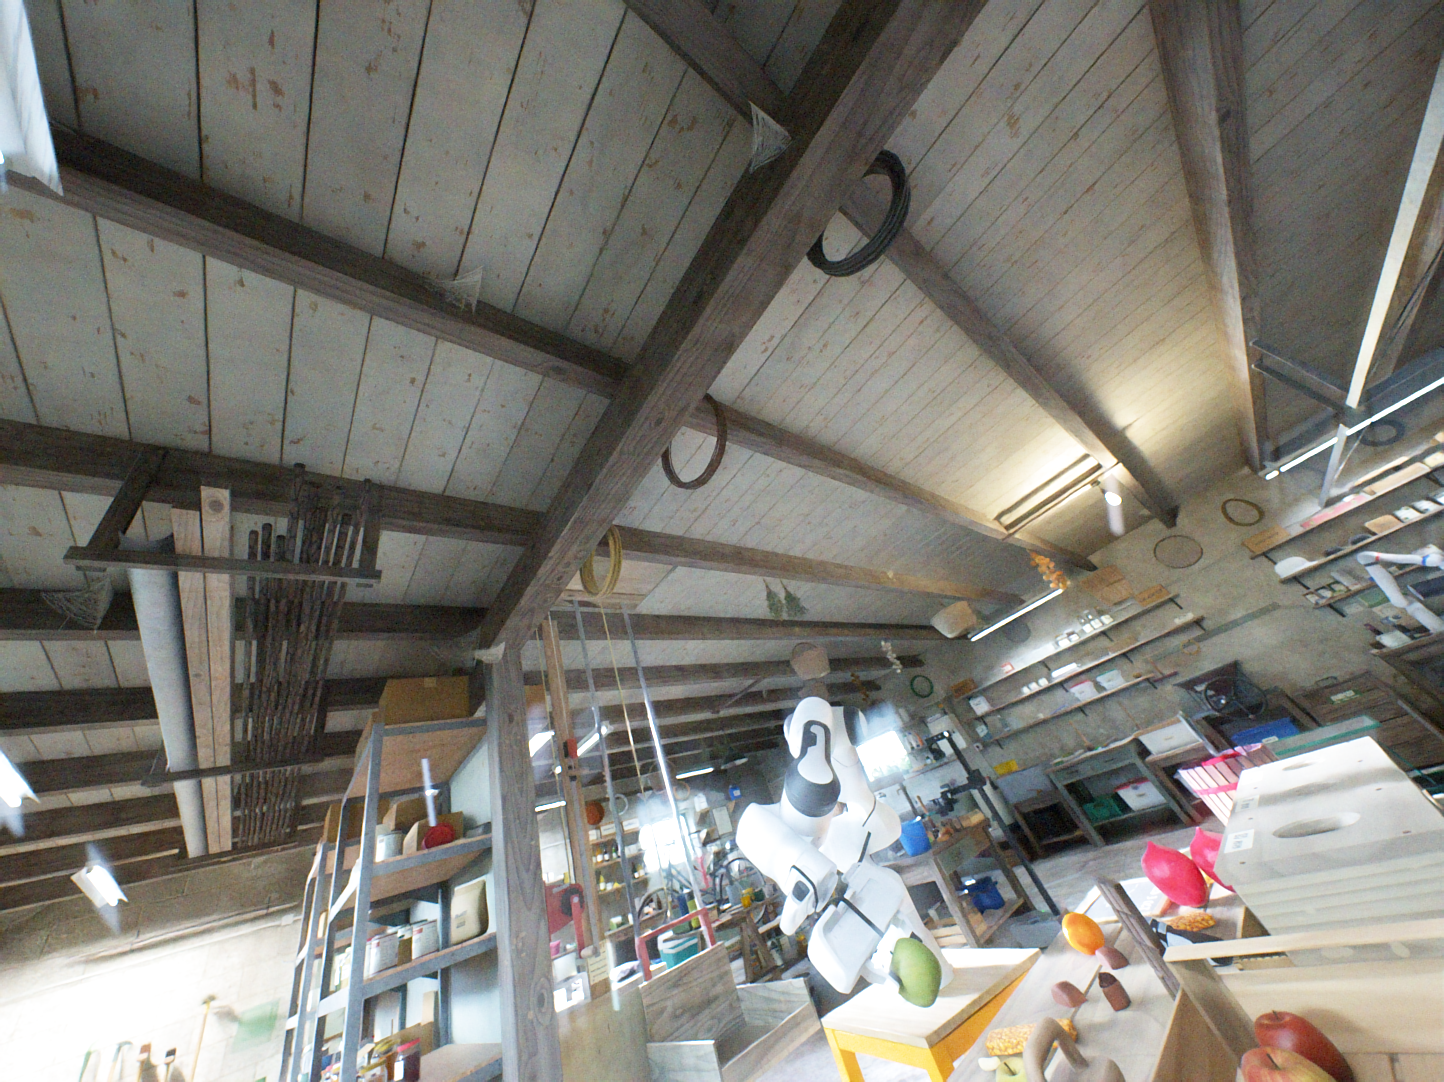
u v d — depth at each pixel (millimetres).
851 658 6050
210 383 1353
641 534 2495
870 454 2646
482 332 1307
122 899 4232
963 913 2923
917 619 5621
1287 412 4075
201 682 1694
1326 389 3940
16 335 1145
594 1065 1713
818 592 4003
